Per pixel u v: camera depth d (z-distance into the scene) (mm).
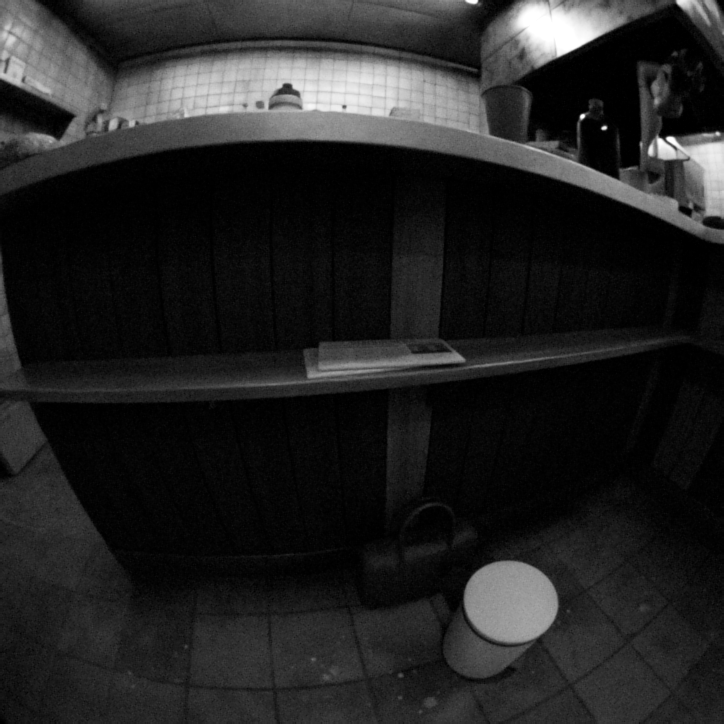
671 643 310
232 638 434
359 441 570
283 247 435
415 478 639
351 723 288
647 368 816
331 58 1674
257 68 1560
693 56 687
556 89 1597
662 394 839
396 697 351
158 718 178
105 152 216
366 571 526
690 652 258
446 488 676
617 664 325
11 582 244
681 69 394
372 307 501
